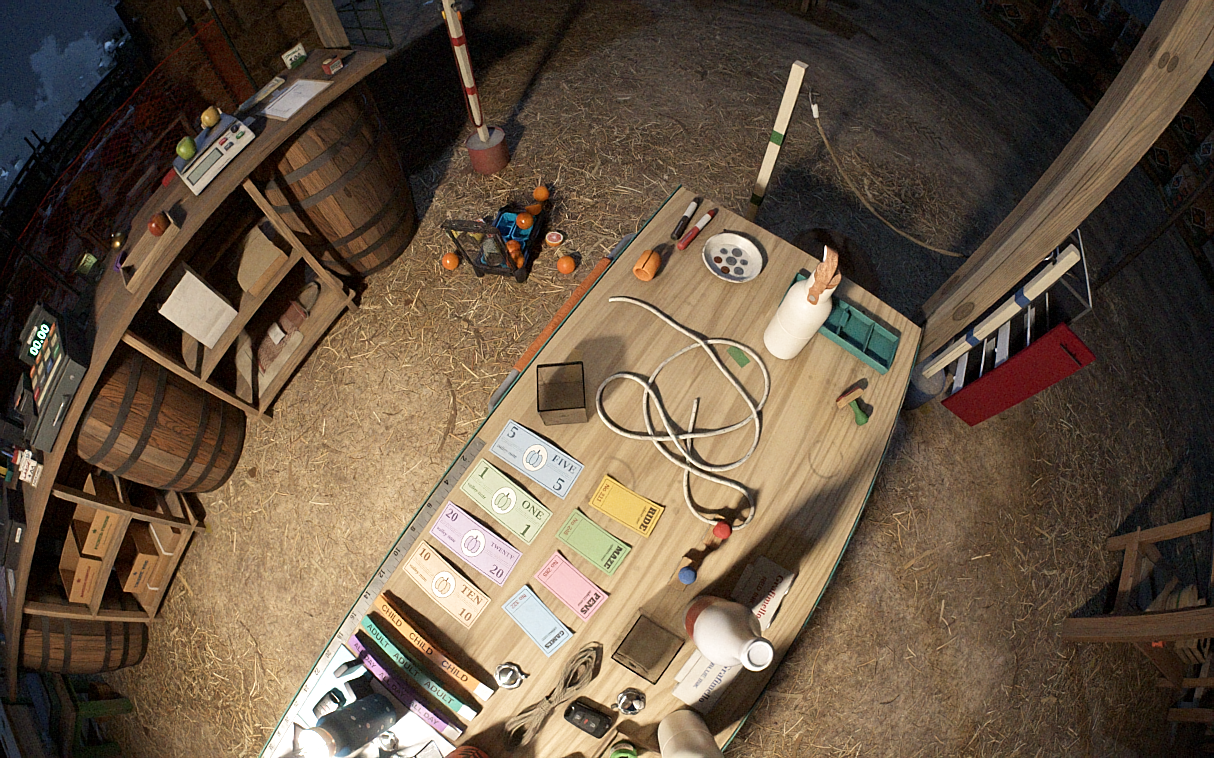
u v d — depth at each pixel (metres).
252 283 1.229
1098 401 1.543
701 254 0.862
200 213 0.863
